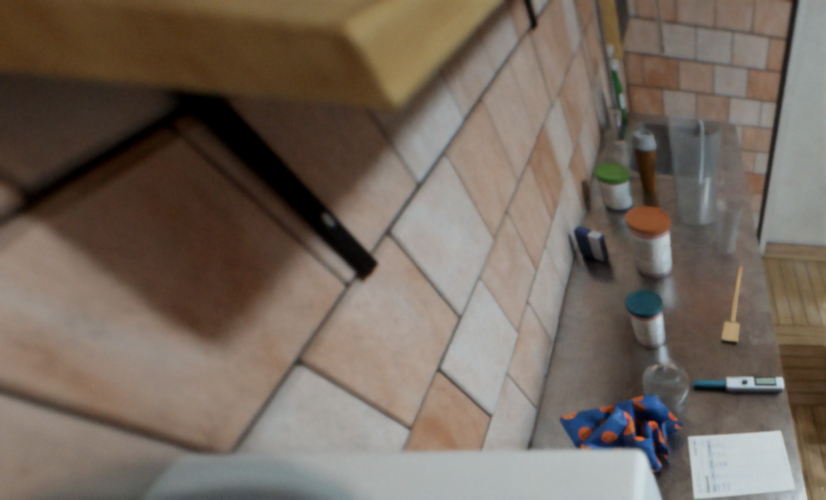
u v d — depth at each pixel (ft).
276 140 0.735
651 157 2.884
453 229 1.274
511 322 1.677
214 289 0.632
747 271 2.729
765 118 5.615
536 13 2.057
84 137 0.504
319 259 0.821
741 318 2.459
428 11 0.479
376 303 0.959
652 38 4.755
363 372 0.916
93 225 0.506
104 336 0.512
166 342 0.572
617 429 1.621
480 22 0.606
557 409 1.936
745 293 2.596
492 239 1.524
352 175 0.899
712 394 2.103
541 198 2.056
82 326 0.494
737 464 1.888
